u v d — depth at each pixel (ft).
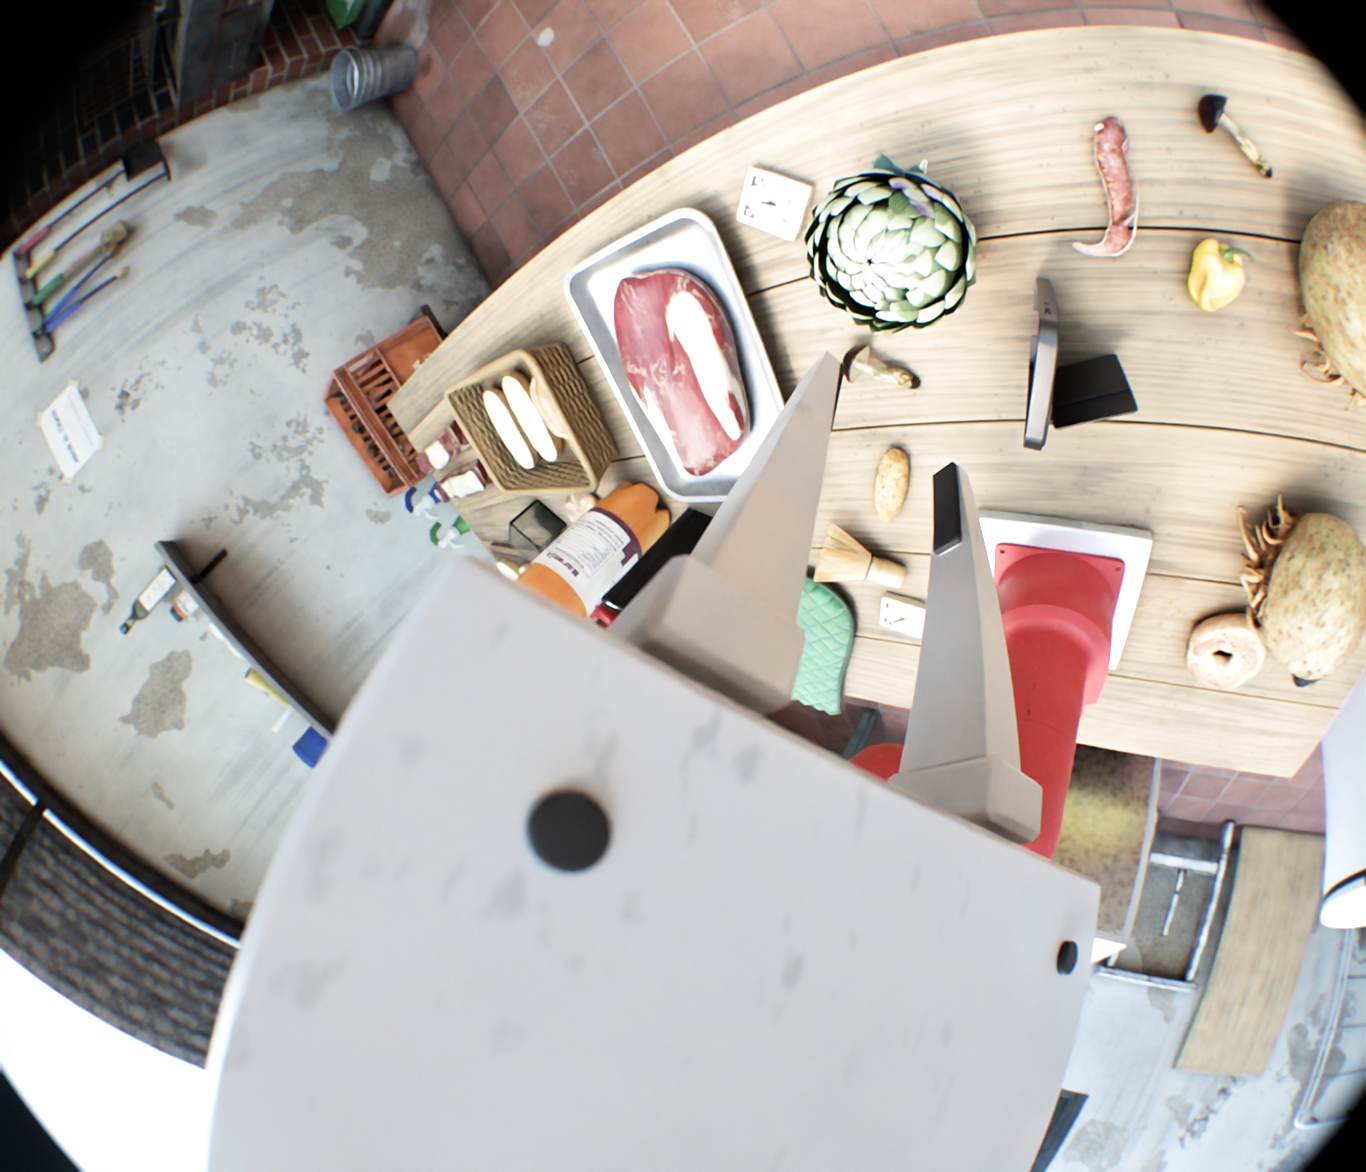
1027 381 0.999
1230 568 0.858
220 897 3.220
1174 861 3.884
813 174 0.914
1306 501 0.572
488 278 5.017
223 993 2.399
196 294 2.578
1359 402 0.273
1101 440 0.960
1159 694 1.275
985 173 0.690
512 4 1.965
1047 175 0.606
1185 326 0.619
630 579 1.943
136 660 2.725
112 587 2.483
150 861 2.611
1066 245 0.699
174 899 2.641
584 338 1.777
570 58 2.407
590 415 2.006
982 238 0.862
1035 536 1.230
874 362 1.234
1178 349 0.667
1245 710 1.012
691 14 1.819
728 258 1.147
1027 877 0.176
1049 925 0.174
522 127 3.162
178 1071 2.183
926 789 0.264
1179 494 0.878
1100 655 1.067
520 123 3.128
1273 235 0.300
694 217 1.087
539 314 1.800
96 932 1.379
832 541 1.824
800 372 1.398
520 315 1.859
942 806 0.246
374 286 4.062
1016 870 0.174
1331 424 0.416
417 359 3.812
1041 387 0.629
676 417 1.646
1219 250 0.411
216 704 3.428
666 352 1.487
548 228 4.056
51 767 1.768
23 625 1.588
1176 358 0.684
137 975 1.511
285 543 3.919
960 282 0.695
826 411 0.314
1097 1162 1.717
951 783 0.249
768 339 1.373
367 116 3.155
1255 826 3.269
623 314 1.456
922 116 0.661
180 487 2.970
